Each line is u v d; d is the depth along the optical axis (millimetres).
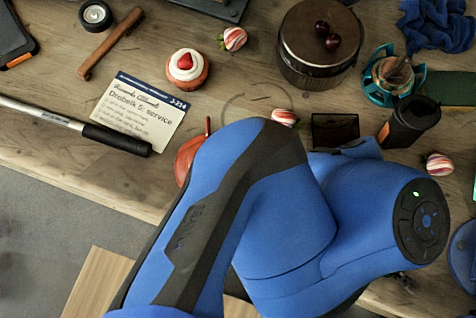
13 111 961
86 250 1769
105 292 896
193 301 295
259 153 397
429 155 934
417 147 938
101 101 965
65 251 1768
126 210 1564
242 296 1721
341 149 572
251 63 992
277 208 405
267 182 395
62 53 999
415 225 415
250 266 425
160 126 949
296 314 428
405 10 967
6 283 1734
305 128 950
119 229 1791
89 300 892
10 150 937
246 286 447
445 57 996
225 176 381
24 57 985
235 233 348
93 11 979
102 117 954
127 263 911
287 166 407
